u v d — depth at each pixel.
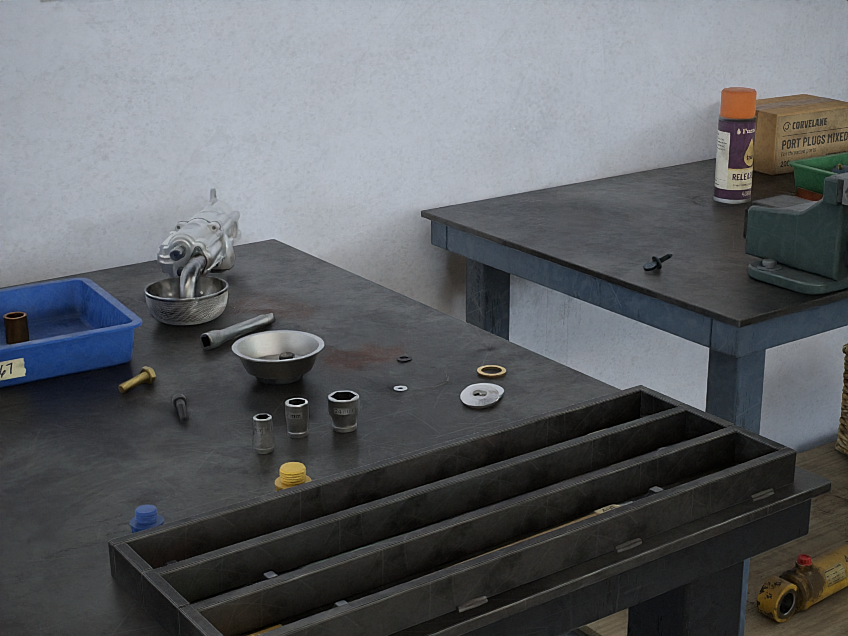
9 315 1.772
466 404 1.564
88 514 1.317
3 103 2.009
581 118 2.661
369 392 1.610
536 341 2.745
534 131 2.602
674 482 1.373
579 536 1.207
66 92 2.059
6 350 1.602
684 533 1.270
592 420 1.484
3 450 1.460
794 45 2.957
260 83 2.242
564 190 2.568
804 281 1.952
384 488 1.340
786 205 2.032
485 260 2.320
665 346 2.968
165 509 1.325
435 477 1.375
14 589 1.183
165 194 2.196
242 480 1.386
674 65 2.767
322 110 2.322
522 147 2.595
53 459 1.438
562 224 2.333
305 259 2.143
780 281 1.980
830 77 3.052
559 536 1.193
